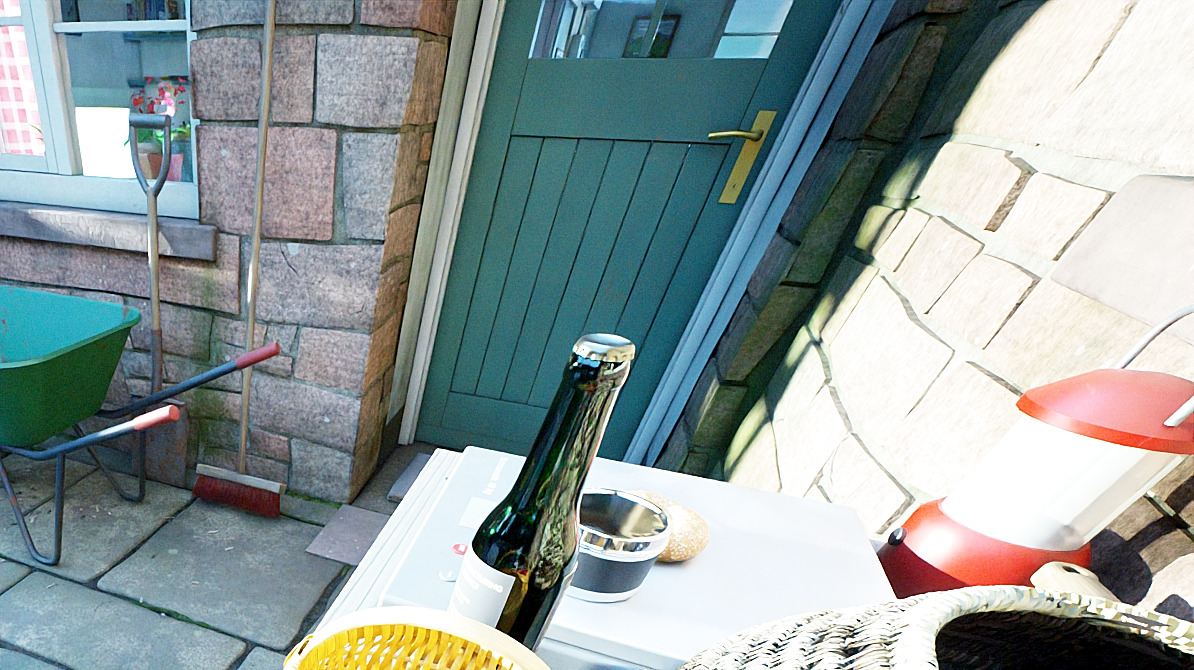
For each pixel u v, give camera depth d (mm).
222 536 2019
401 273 1866
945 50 1067
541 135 1825
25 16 1735
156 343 2008
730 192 1722
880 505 799
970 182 872
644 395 2121
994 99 899
